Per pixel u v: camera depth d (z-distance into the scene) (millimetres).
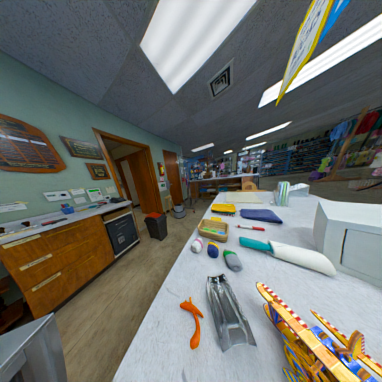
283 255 367
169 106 1691
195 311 269
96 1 900
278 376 220
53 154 1268
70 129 1392
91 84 1350
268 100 2193
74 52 1119
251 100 2015
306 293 308
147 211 3096
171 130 2453
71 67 1222
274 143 7263
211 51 1173
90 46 1073
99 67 1195
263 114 2684
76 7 927
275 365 227
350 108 4390
